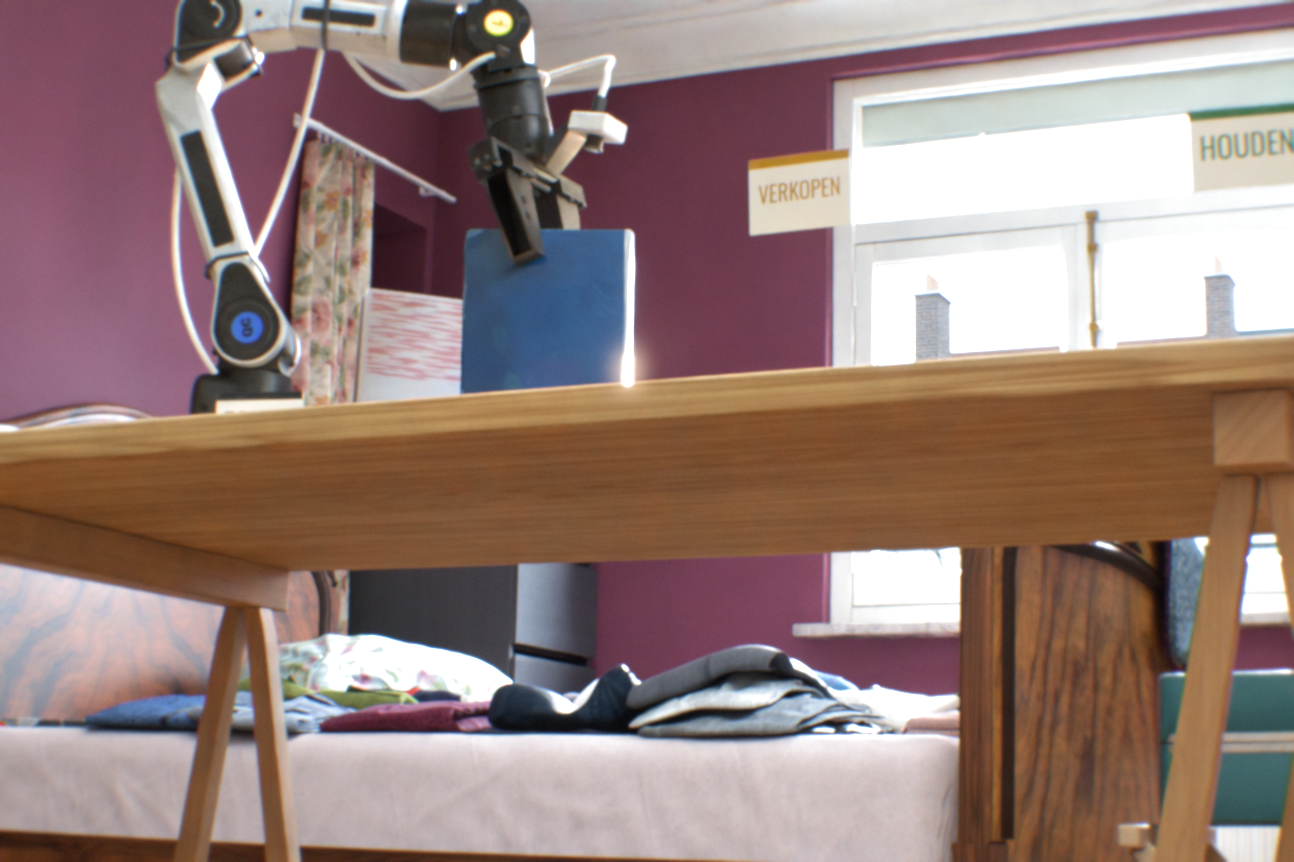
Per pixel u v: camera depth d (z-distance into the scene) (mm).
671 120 5989
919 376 1266
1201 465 1444
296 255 5540
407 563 2080
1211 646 1211
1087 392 1221
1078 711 3256
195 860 2086
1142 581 3731
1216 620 1213
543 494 1635
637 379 5890
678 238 5913
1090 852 3293
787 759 2976
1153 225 5393
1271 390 1194
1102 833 3374
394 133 6085
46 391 4652
